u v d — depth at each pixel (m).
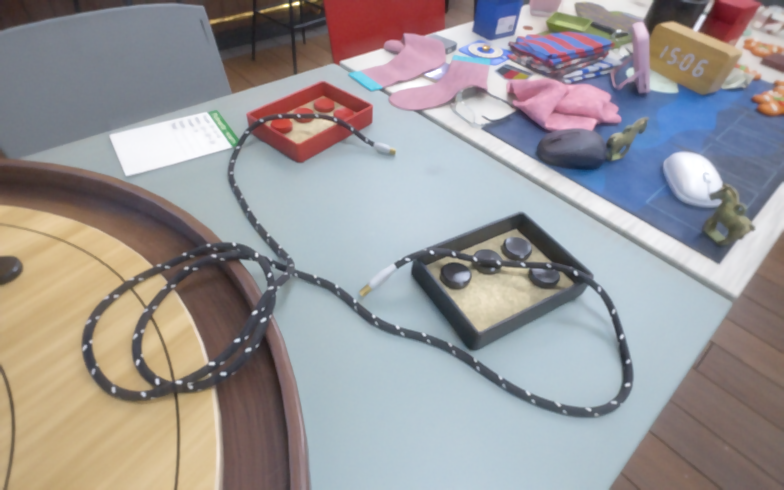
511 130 0.655
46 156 0.545
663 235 0.515
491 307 0.419
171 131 0.595
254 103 0.666
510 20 0.893
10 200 0.473
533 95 0.701
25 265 0.398
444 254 0.428
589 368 0.386
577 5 1.081
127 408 0.315
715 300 0.450
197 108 0.646
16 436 0.297
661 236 0.514
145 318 0.360
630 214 0.538
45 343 0.346
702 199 0.545
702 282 0.476
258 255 0.391
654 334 0.416
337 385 0.361
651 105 0.740
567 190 0.564
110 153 0.558
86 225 0.438
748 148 0.662
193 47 0.817
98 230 0.435
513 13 0.885
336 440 0.330
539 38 0.878
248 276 0.386
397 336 0.397
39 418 0.306
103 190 0.475
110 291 0.384
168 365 0.340
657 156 0.630
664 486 1.016
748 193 0.581
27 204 0.470
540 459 0.330
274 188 0.530
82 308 0.370
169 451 0.297
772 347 1.307
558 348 0.398
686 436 1.102
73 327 0.357
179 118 0.619
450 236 0.491
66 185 0.485
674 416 1.136
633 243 0.503
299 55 2.507
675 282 0.464
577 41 0.848
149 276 0.394
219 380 0.326
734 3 0.847
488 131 0.649
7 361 0.334
